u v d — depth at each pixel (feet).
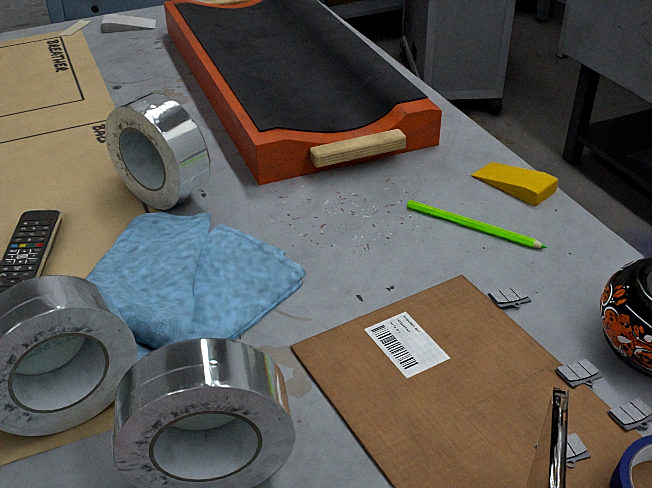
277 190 3.037
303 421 2.080
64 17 6.690
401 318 2.391
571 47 7.769
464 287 2.509
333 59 3.691
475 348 2.277
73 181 3.114
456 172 3.128
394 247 2.718
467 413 2.074
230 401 1.662
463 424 2.043
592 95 8.235
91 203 2.977
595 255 2.661
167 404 1.626
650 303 2.083
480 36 9.042
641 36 6.821
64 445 2.021
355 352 2.273
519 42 11.764
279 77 3.597
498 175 3.049
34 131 3.480
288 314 2.437
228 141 3.373
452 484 1.888
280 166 3.054
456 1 8.751
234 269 2.524
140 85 3.873
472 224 2.785
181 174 2.715
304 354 2.269
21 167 3.215
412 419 2.060
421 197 2.980
